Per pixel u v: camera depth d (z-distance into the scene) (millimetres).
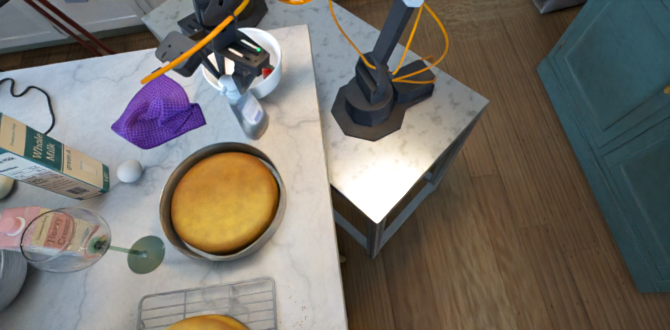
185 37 424
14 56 2115
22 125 530
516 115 1720
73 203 681
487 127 1705
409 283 1439
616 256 1427
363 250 1506
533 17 1964
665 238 1224
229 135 719
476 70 1845
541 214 1517
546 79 1748
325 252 610
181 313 566
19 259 589
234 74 514
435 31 1971
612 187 1434
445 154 1181
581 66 1504
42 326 592
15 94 803
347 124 862
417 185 1609
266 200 608
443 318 1378
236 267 610
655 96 1175
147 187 684
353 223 1557
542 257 1445
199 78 785
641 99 1237
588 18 1419
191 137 724
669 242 1211
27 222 522
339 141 855
